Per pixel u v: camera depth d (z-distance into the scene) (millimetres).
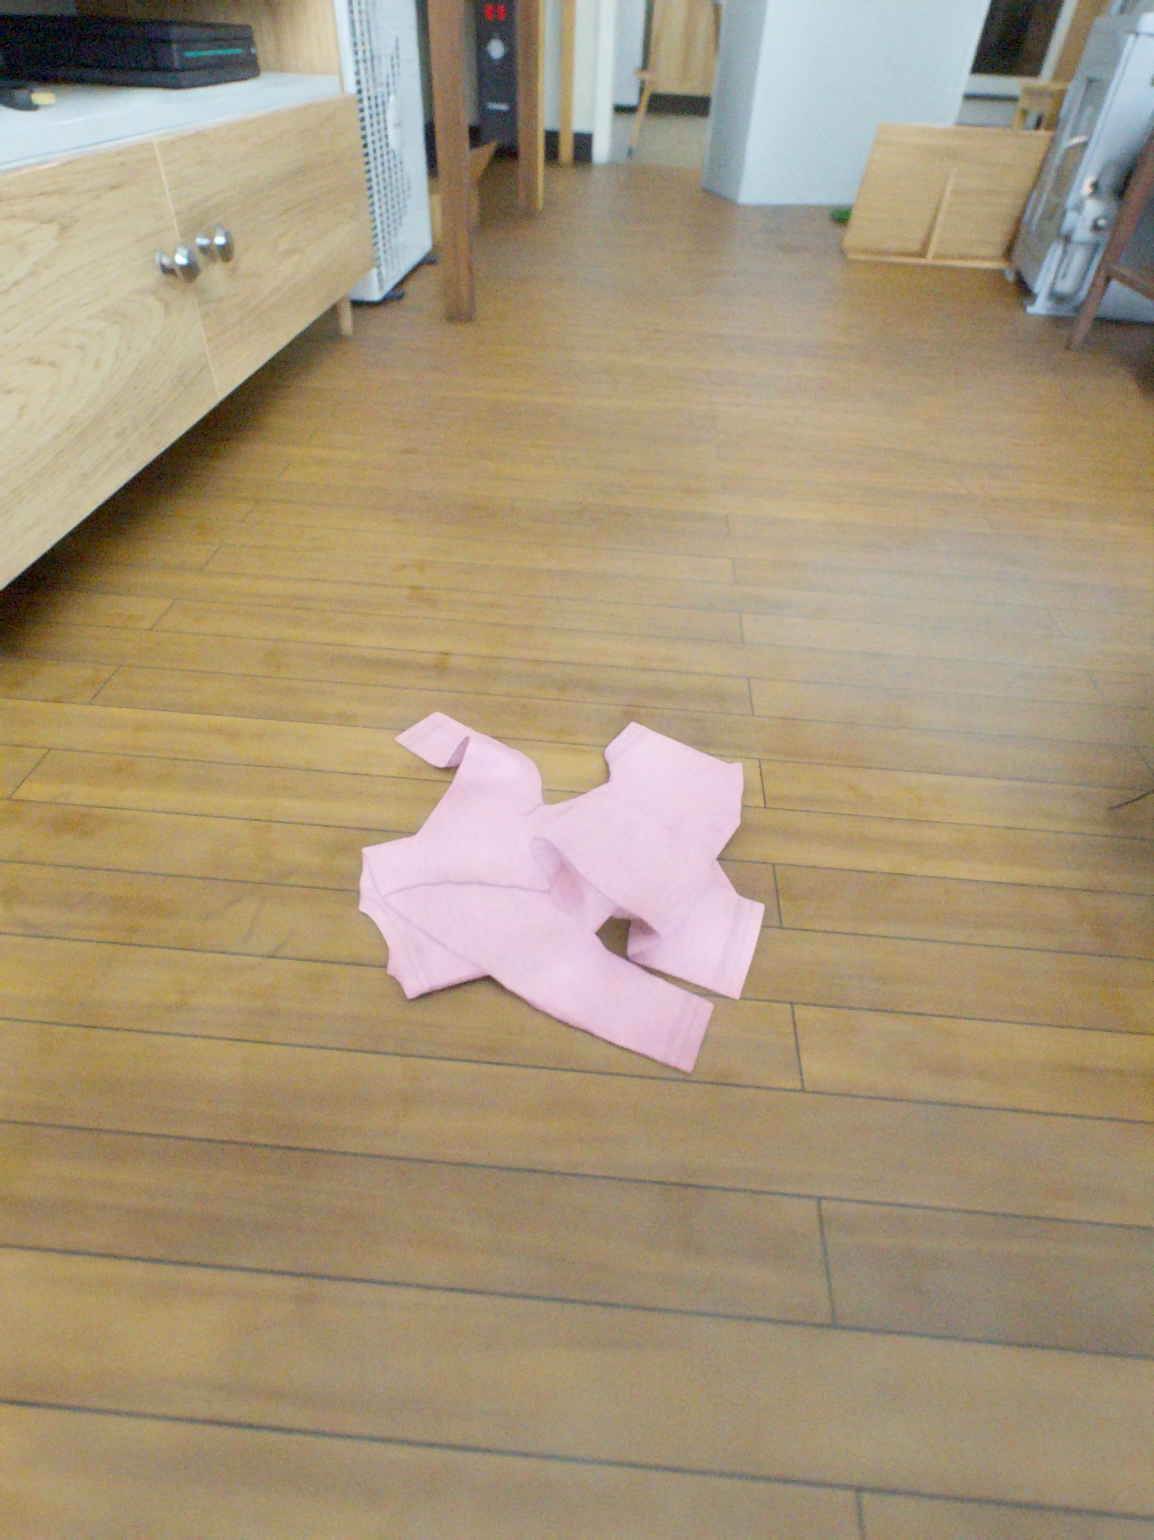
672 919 504
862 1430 349
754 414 1260
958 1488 336
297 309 1112
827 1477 337
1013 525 1010
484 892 545
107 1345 359
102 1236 390
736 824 585
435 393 1266
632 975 507
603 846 540
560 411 1232
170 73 924
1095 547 976
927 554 943
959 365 1497
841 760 670
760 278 1946
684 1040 476
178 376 834
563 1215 406
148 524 914
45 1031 466
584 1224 404
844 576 897
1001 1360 370
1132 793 656
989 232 2163
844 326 1661
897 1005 503
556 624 800
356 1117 437
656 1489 332
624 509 995
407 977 493
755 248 2208
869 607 850
